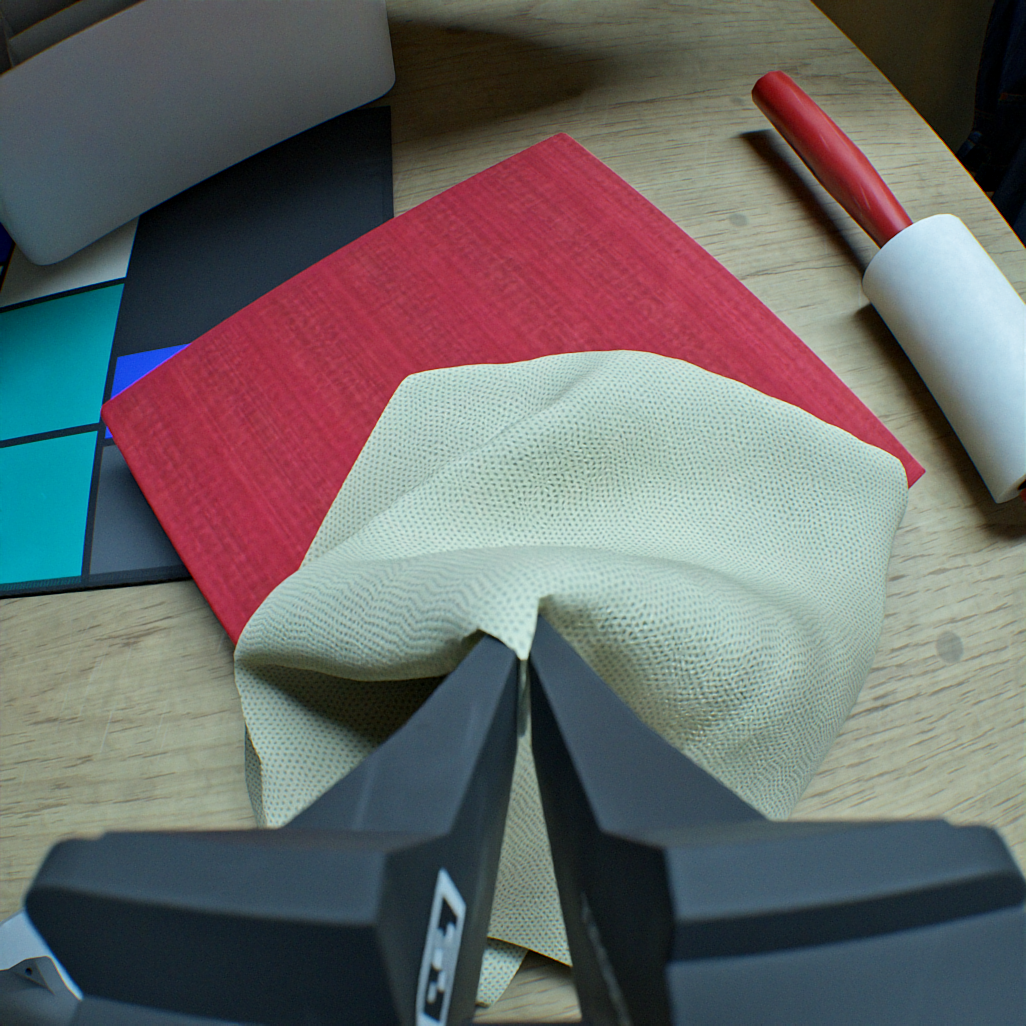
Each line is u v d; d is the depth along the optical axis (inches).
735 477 9.09
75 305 12.16
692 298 10.25
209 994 1.98
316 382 9.78
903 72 22.87
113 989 2.03
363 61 12.94
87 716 9.44
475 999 3.50
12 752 9.23
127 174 11.97
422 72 14.38
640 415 8.79
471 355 9.91
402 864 2.12
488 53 14.59
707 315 10.15
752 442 9.04
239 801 9.00
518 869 6.94
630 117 13.58
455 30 15.02
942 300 9.64
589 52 14.52
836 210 12.53
